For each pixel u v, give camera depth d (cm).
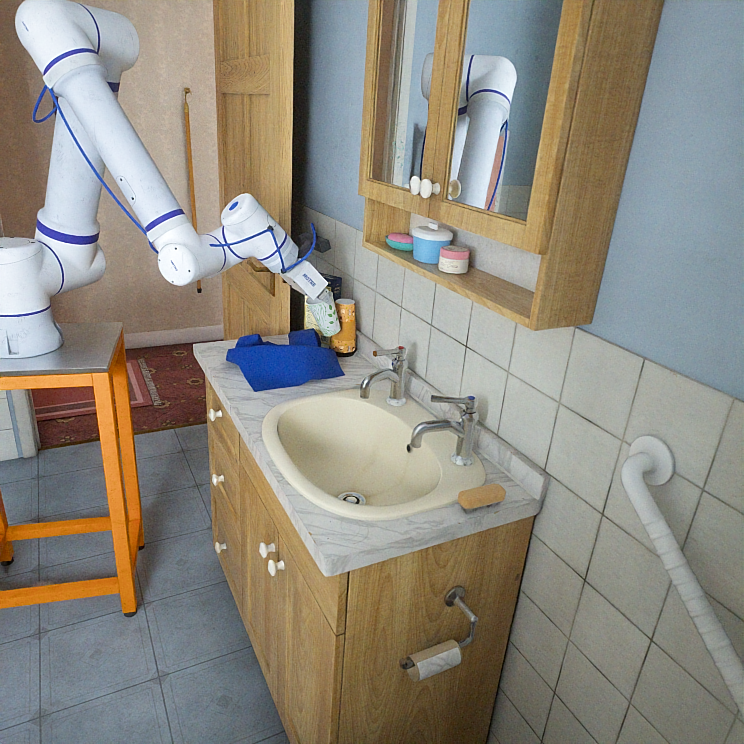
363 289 179.4
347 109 175.3
